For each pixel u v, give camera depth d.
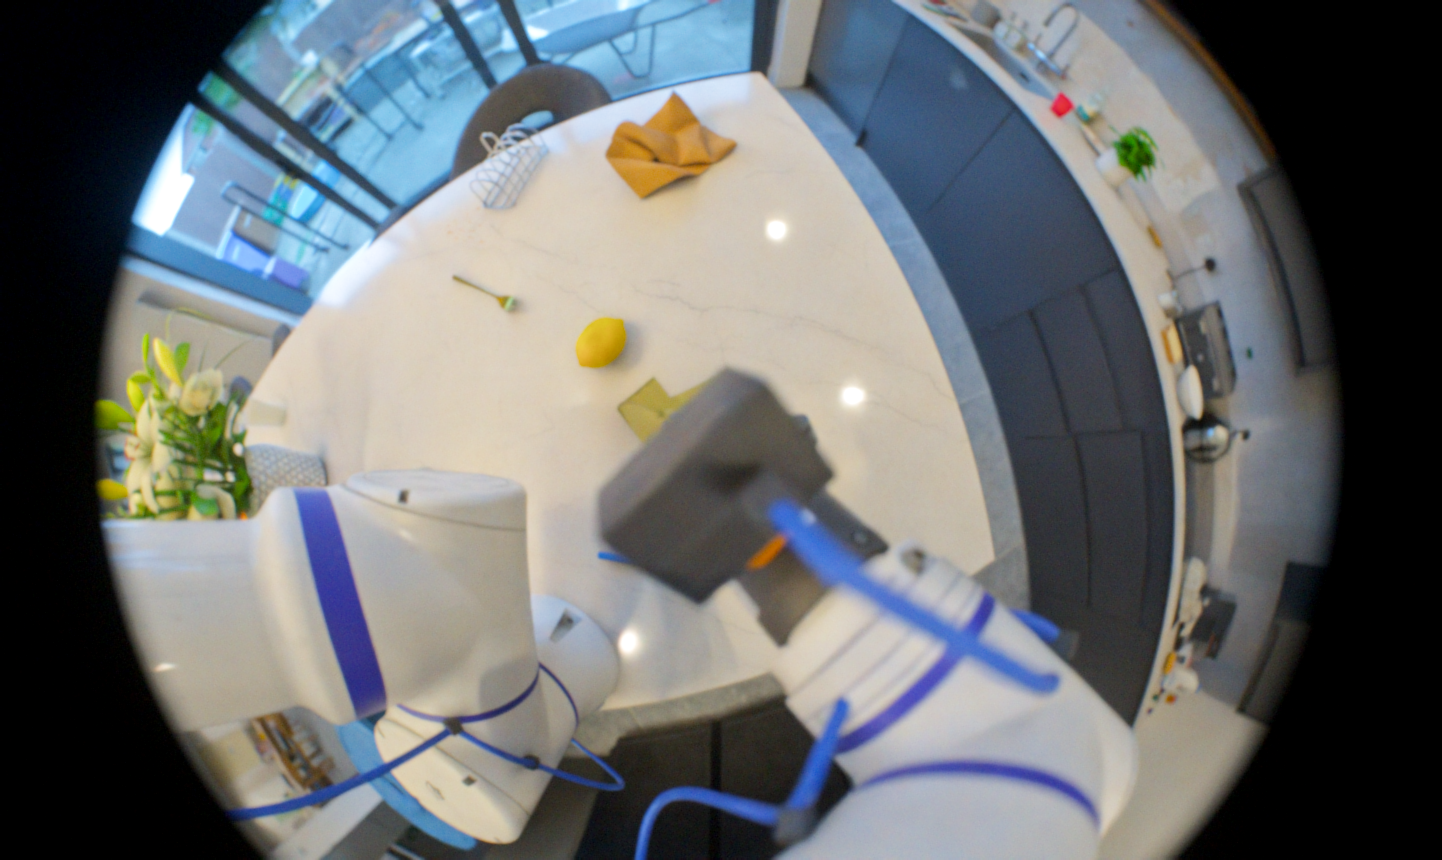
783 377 0.426
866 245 0.436
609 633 0.410
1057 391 0.932
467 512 0.181
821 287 0.433
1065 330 0.797
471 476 0.264
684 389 0.426
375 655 0.101
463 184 0.448
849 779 0.772
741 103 0.453
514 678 0.196
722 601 0.412
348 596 0.099
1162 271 0.448
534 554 0.415
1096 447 0.780
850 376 0.426
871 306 0.431
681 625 0.411
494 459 0.422
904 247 1.387
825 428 0.423
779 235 0.437
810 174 0.443
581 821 0.761
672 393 0.426
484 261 0.438
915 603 0.055
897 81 0.877
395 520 0.148
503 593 0.202
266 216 1.150
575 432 0.423
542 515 0.418
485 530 0.192
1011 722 0.059
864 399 0.425
